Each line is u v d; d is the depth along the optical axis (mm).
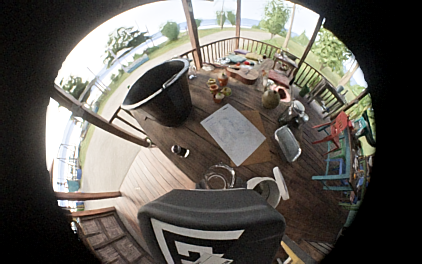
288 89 909
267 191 285
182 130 452
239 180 179
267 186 293
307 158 901
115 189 1018
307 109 1213
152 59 3541
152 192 1000
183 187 1009
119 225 634
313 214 495
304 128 1082
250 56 1238
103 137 1624
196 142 420
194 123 459
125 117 1676
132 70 3591
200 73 640
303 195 712
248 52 1375
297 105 258
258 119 425
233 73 981
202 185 182
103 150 1430
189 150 410
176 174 1078
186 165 386
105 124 508
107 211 623
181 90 281
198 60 1103
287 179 303
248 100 481
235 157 372
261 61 1194
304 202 660
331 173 638
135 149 1285
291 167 319
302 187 766
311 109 1201
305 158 910
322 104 927
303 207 631
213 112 471
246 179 337
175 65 317
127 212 847
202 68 1224
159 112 286
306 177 802
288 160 286
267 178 250
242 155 372
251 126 413
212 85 502
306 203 640
